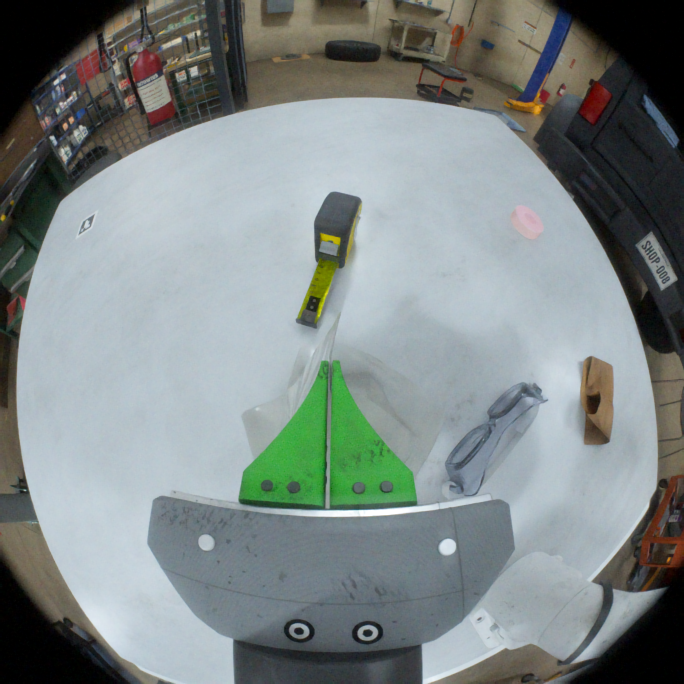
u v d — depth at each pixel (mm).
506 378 339
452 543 63
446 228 403
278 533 67
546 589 171
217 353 323
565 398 336
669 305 645
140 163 434
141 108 603
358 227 389
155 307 334
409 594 52
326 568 60
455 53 2419
